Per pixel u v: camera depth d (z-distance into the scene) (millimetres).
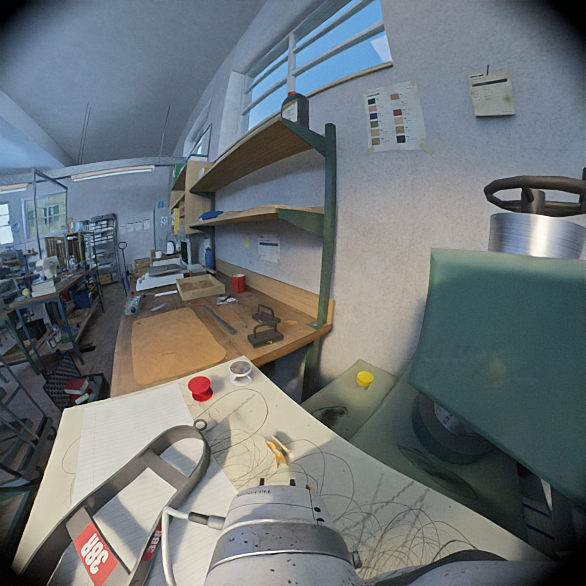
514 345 77
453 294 143
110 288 3701
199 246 2136
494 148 185
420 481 129
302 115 468
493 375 93
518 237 98
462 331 133
